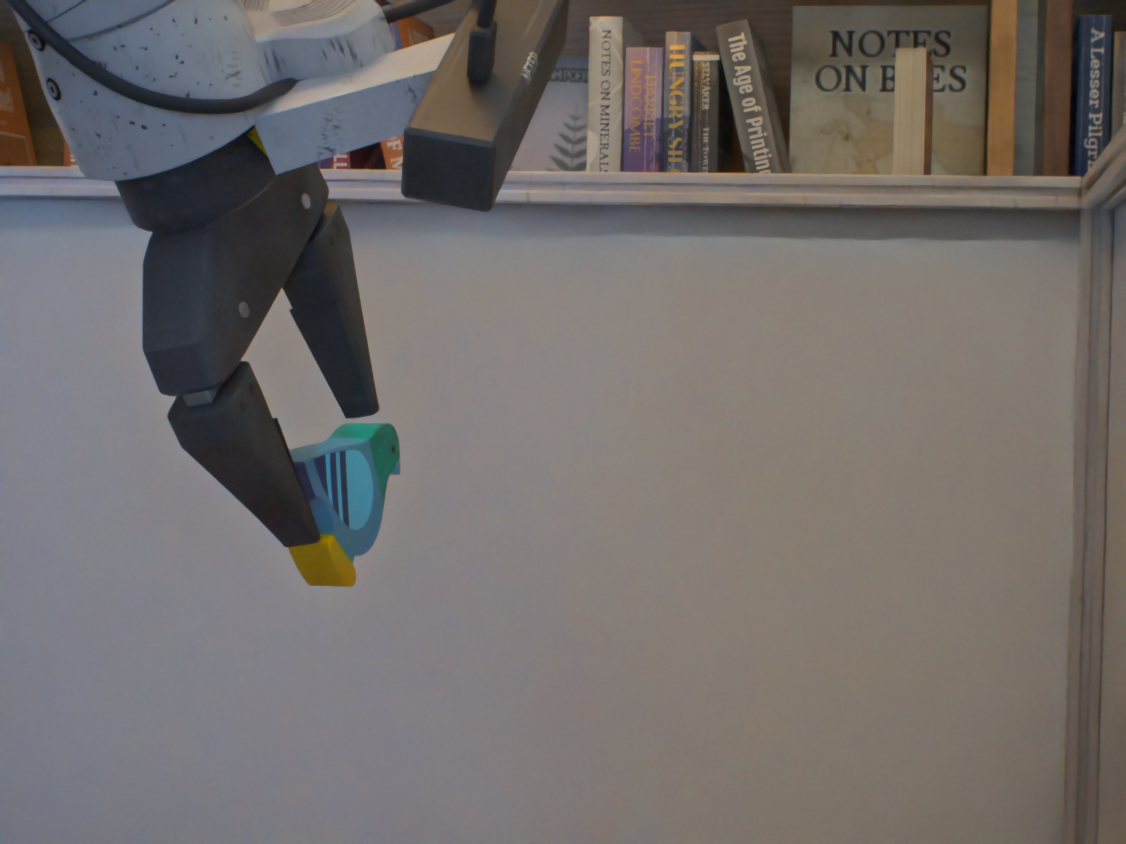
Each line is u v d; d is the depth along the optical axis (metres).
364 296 1.660
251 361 1.674
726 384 1.625
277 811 1.680
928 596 1.609
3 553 1.705
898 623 1.612
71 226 1.690
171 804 1.692
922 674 1.611
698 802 1.636
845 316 1.611
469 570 1.655
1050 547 1.596
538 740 1.651
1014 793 1.604
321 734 1.674
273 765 1.680
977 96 1.947
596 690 1.644
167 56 0.833
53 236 1.692
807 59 1.969
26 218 1.695
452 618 1.658
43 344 1.696
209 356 0.851
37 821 1.707
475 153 0.792
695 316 1.626
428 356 1.655
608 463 1.638
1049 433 1.594
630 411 1.635
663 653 1.637
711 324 1.625
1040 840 1.603
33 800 1.707
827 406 1.615
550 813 1.652
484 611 1.654
